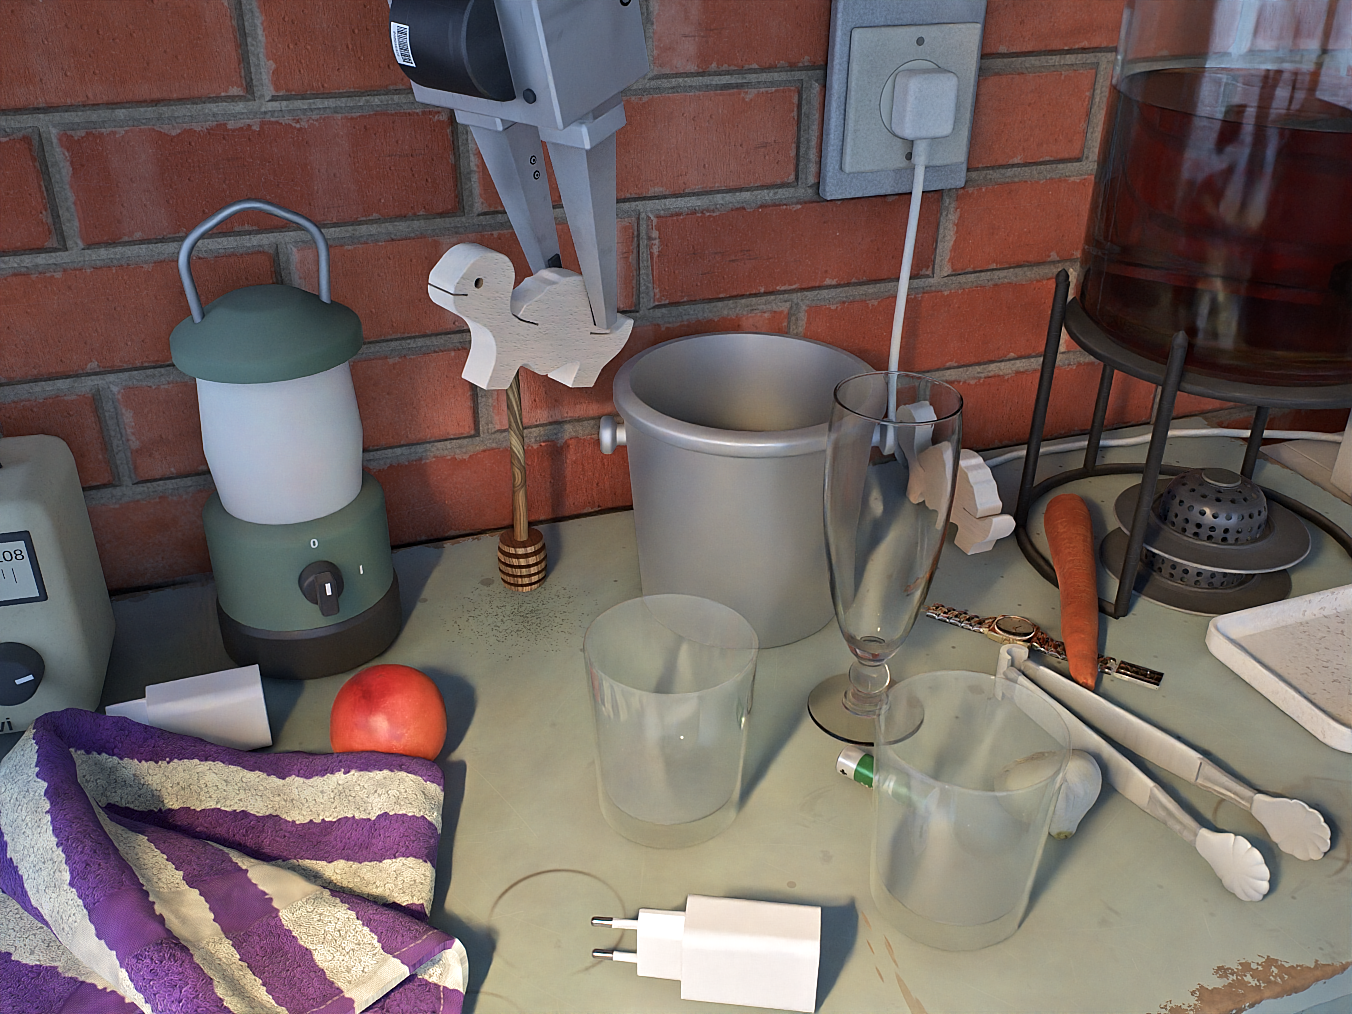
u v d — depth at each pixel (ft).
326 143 2.214
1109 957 1.707
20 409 2.246
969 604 2.456
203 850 1.663
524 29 1.612
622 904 1.778
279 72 2.133
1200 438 3.115
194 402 2.346
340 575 2.103
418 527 2.631
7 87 2.009
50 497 1.934
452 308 1.826
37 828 1.572
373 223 2.315
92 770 1.823
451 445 2.581
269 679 2.221
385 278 2.359
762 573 2.213
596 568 2.555
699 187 2.493
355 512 2.149
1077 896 1.801
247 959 1.517
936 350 2.876
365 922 1.598
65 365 2.237
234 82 2.118
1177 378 2.163
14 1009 1.479
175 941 1.468
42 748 1.664
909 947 1.717
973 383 2.958
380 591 2.240
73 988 1.506
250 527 2.091
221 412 2.002
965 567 2.575
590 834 1.898
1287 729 2.134
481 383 1.933
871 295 2.755
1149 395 3.168
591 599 2.456
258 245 2.264
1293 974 1.685
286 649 2.167
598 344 2.084
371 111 2.216
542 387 2.579
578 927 1.741
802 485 2.127
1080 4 2.590
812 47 2.438
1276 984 1.671
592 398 2.631
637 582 2.511
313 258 2.296
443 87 1.696
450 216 2.358
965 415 2.995
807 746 2.081
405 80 2.209
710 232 2.545
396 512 2.597
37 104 2.034
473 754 2.054
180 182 2.162
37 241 2.127
